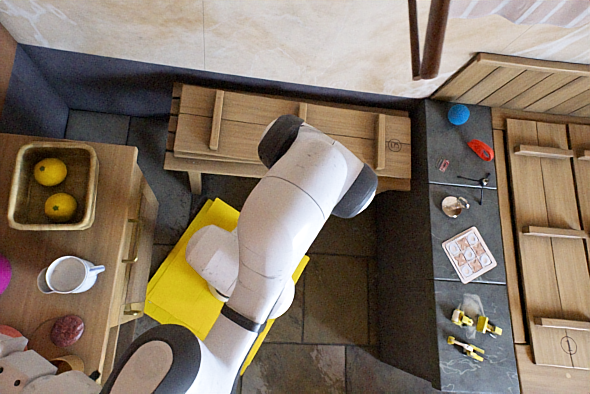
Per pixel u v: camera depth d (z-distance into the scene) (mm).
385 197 1943
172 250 1802
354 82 1542
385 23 1214
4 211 1039
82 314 1013
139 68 1519
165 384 429
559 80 1466
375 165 1554
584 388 1451
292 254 553
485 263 1493
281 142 667
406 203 1726
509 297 1485
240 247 585
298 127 691
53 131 1738
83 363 974
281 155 683
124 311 1265
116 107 1852
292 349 1805
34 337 986
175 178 1893
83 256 1044
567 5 665
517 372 1427
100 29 1308
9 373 489
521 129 1654
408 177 1573
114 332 1320
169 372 434
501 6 662
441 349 1394
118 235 1071
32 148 1042
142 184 1353
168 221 1841
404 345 1646
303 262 1286
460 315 1420
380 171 1558
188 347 459
